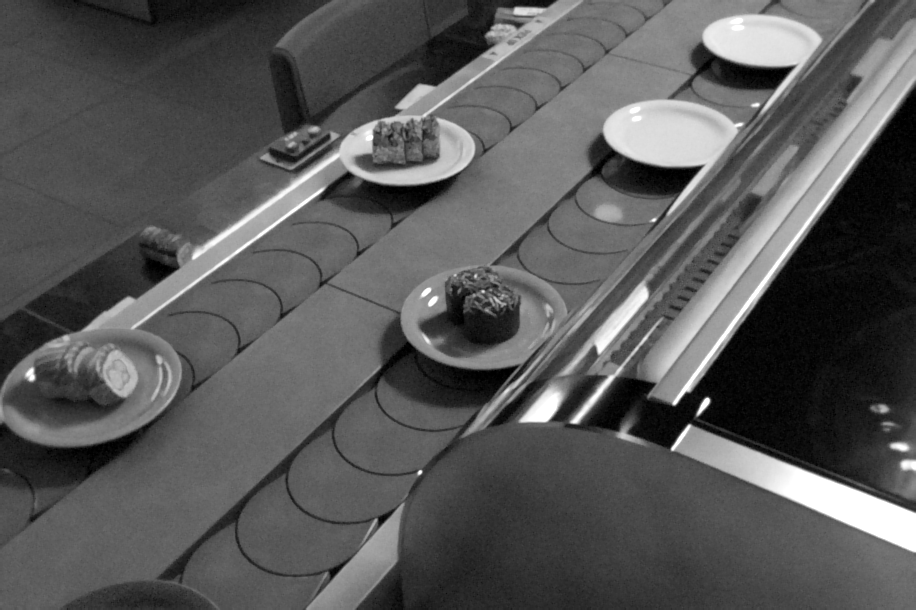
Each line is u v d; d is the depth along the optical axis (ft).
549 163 4.218
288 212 3.998
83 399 3.166
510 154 4.276
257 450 3.080
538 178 4.138
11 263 9.778
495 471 2.281
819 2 5.326
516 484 2.266
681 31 5.083
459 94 4.704
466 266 3.722
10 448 3.126
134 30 13.462
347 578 2.735
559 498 2.212
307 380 3.299
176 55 12.911
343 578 2.735
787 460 1.963
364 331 3.470
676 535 2.078
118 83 12.389
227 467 3.033
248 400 3.238
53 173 10.935
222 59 12.798
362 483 2.994
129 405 3.158
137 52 12.993
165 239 5.557
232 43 13.118
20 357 5.088
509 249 3.816
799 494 1.884
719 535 2.014
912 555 1.791
